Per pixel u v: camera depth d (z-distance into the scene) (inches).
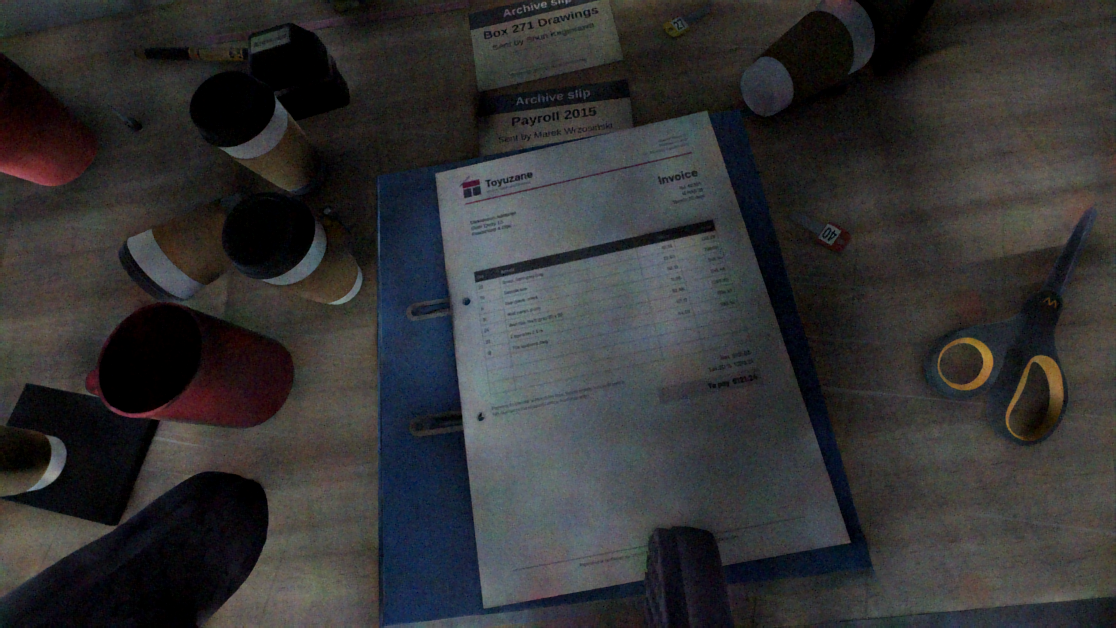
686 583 3.14
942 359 14.71
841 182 16.78
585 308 13.19
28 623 2.62
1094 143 16.15
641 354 12.64
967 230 15.78
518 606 11.41
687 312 12.83
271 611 14.80
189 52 21.63
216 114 15.46
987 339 14.25
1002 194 16.00
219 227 16.87
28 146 18.70
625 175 14.26
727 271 13.04
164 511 3.52
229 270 18.60
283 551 15.28
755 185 13.89
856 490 13.94
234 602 15.00
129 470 16.32
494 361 13.05
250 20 22.52
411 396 13.22
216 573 3.79
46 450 15.97
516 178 14.66
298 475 15.95
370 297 17.57
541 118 18.93
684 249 13.36
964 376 14.50
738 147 14.31
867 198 16.50
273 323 17.71
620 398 12.37
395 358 13.60
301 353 17.23
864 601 13.13
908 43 18.10
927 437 14.13
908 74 17.72
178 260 16.52
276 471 16.07
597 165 14.47
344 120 20.12
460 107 19.63
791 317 12.66
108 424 16.92
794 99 16.32
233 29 22.47
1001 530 13.25
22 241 20.20
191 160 20.44
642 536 11.38
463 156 18.91
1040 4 17.94
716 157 14.09
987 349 14.22
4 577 16.07
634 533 11.41
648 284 13.19
